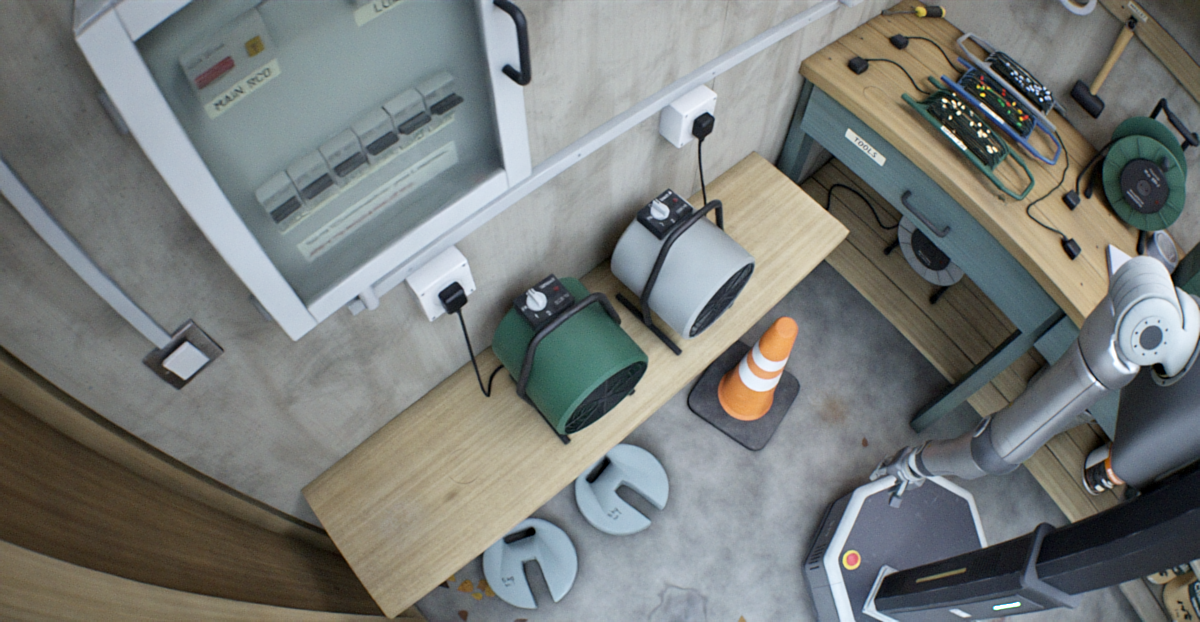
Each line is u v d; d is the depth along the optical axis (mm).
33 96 312
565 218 1086
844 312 1971
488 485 1097
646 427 1801
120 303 509
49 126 343
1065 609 1434
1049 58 1200
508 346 1019
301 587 1056
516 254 1058
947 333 1673
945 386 1841
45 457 480
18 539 344
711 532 1655
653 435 1789
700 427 1799
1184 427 445
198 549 752
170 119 341
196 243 563
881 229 1842
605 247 1279
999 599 815
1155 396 516
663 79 976
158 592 466
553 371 972
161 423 684
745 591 1572
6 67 272
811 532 1644
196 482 842
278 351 783
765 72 1205
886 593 1240
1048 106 1211
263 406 836
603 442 1136
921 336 1669
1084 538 629
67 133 363
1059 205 1113
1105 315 549
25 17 262
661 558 1623
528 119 825
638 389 1183
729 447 1770
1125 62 987
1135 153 949
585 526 1667
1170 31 805
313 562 1244
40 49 292
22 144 327
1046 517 1602
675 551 1632
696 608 1554
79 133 374
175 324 607
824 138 1386
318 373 886
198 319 632
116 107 300
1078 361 594
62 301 455
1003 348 1284
